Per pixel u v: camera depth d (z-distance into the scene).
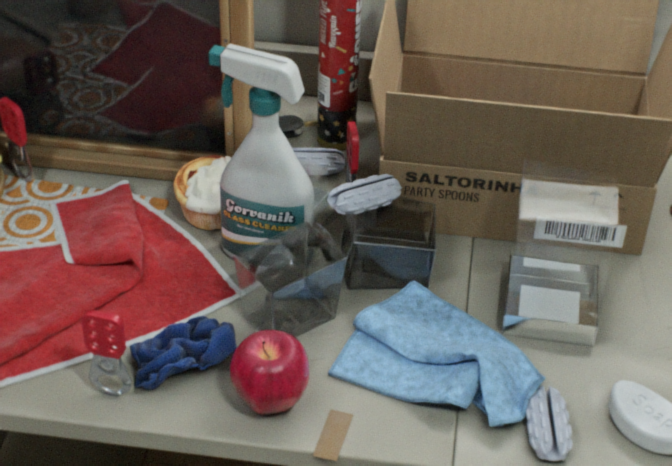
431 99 1.334
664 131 1.323
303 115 1.660
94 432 1.266
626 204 1.421
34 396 1.285
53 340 1.339
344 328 1.367
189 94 1.510
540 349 1.350
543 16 1.546
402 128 1.380
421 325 1.361
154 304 1.385
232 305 1.390
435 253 1.382
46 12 1.461
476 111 1.339
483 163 1.409
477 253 1.463
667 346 1.357
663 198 1.547
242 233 1.406
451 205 1.457
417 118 1.362
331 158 1.550
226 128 1.507
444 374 1.300
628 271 1.446
